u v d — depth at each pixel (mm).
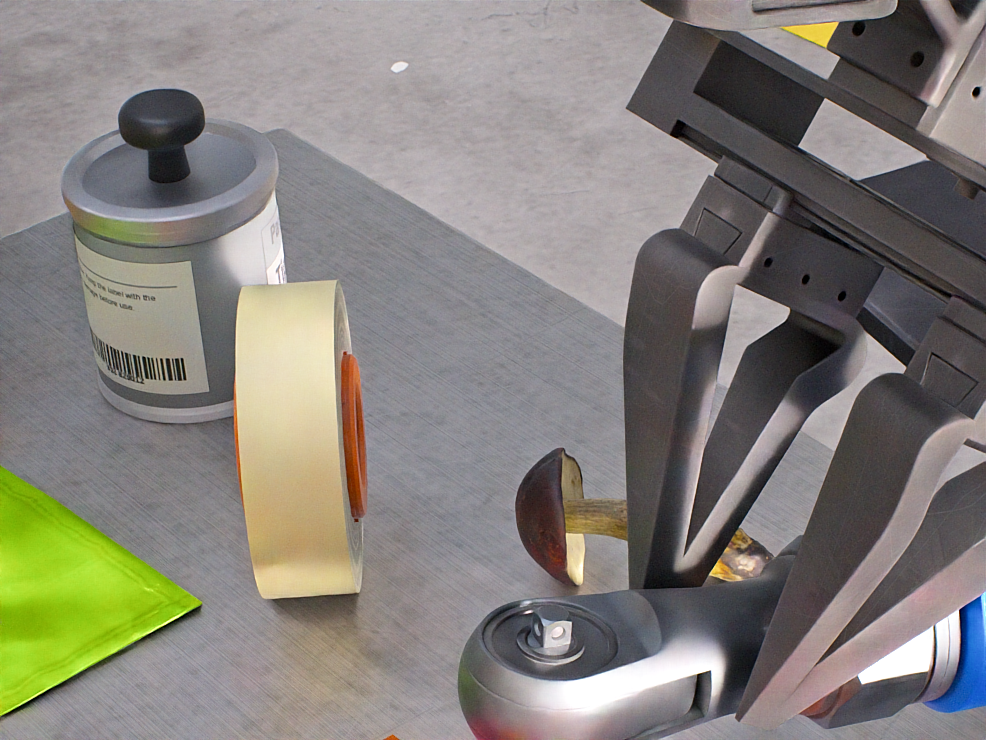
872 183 946
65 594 709
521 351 795
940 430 473
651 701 517
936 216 924
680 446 533
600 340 797
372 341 805
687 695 523
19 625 700
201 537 729
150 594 707
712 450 552
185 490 748
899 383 485
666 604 524
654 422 534
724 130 536
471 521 727
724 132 536
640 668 514
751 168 533
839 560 494
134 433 773
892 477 480
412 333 808
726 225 528
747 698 519
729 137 535
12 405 790
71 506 745
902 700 543
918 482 478
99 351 779
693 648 520
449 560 713
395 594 702
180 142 745
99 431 775
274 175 756
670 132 547
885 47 483
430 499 736
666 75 551
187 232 740
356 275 838
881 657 518
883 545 486
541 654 515
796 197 523
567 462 700
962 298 486
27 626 699
